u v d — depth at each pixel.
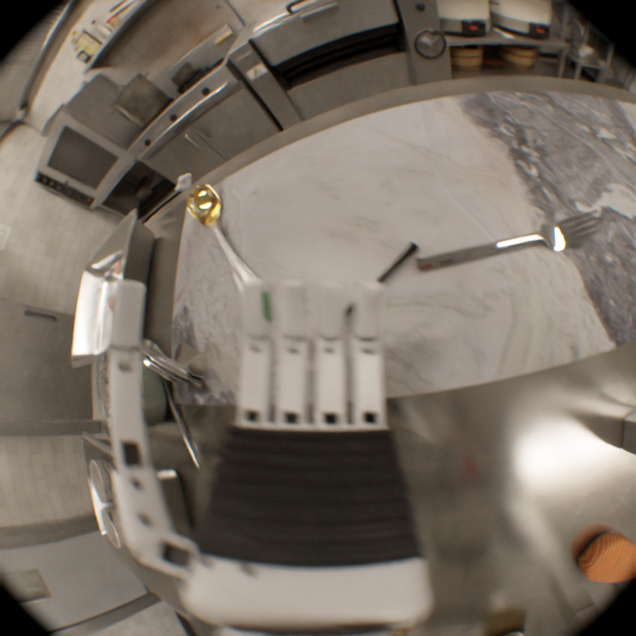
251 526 0.059
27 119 0.653
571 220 0.121
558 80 0.120
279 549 0.052
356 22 0.572
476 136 0.174
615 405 0.091
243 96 0.974
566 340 0.123
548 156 0.138
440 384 0.162
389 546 0.052
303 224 0.238
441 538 0.132
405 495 0.069
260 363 0.123
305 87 1.021
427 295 0.177
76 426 0.337
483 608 0.088
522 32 0.409
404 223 0.194
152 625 0.822
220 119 1.095
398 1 0.428
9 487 0.540
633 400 0.081
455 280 0.169
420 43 0.645
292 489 0.073
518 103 0.152
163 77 1.018
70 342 0.993
